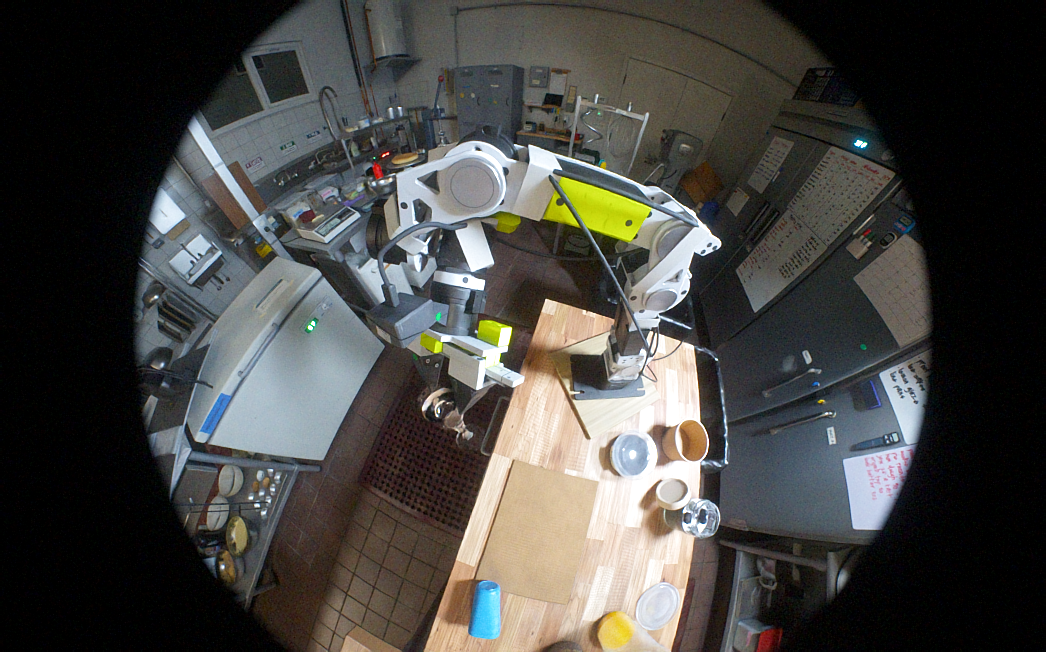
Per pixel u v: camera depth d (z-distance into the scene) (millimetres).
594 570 316
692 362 626
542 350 608
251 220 607
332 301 905
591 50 1477
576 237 2488
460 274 211
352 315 1075
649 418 519
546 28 1351
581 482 424
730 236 1462
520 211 156
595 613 258
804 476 479
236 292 1262
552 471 435
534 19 1275
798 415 622
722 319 1455
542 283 1992
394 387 1342
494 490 406
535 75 1836
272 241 769
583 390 531
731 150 1806
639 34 1176
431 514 953
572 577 305
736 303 1315
